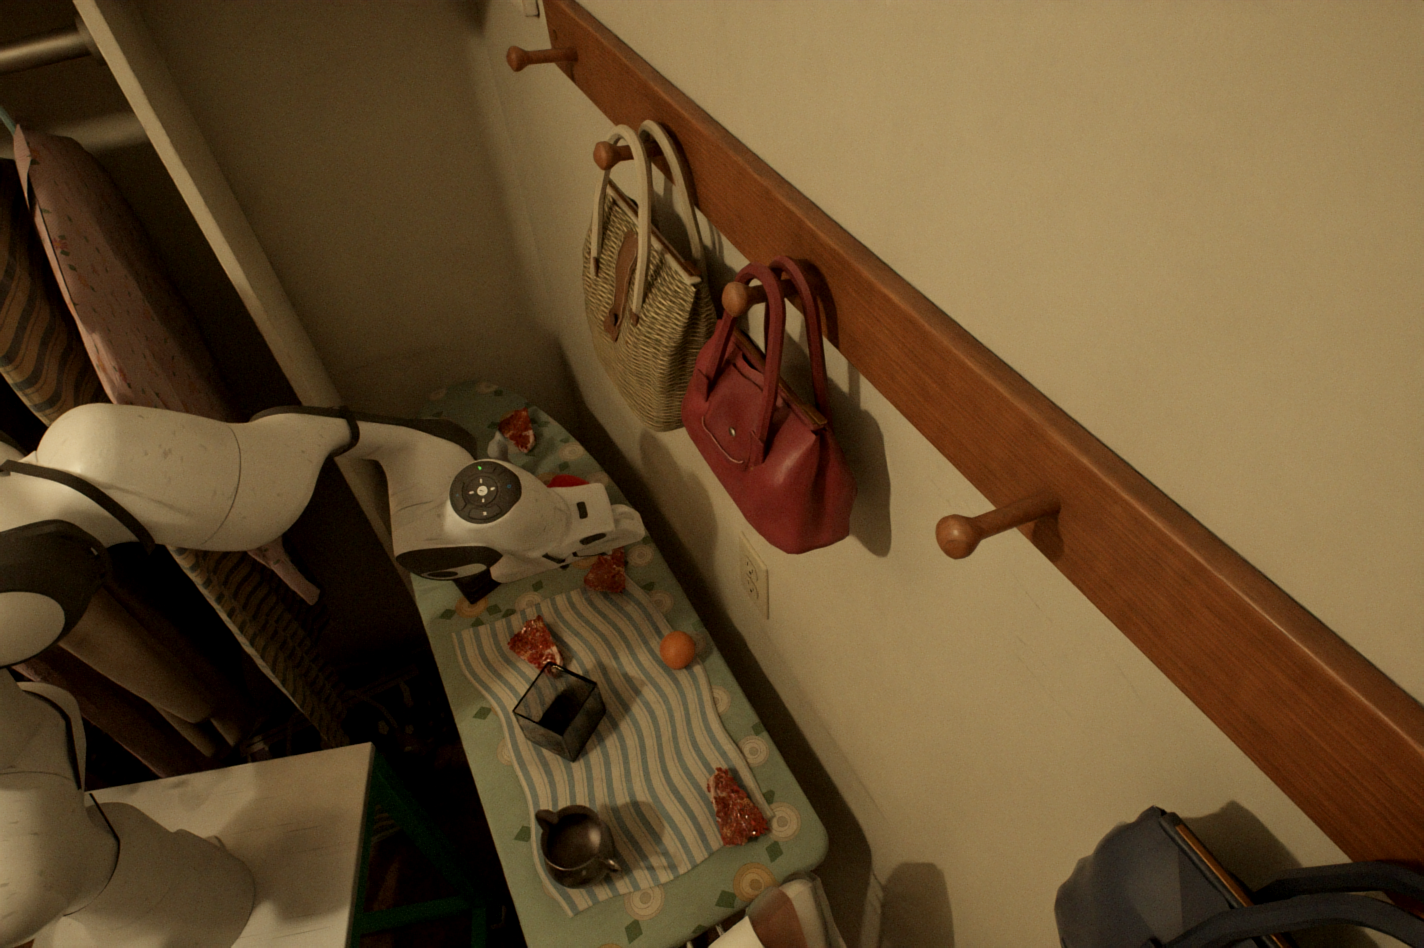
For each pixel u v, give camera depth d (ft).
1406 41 0.815
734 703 3.701
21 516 1.952
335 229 4.587
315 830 3.627
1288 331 1.033
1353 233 0.925
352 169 4.430
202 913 3.212
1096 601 1.464
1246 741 1.273
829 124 1.759
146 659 3.645
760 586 3.468
